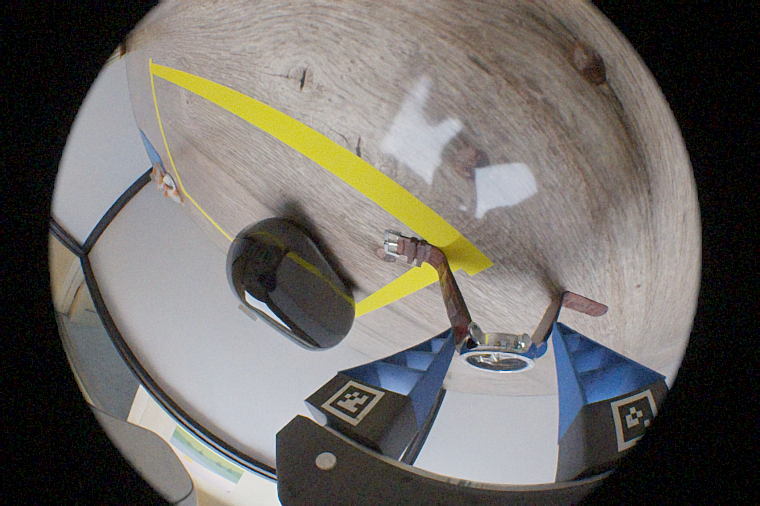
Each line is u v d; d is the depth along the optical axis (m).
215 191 0.219
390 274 0.165
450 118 0.064
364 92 0.069
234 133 0.118
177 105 0.113
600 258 0.061
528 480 0.122
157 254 0.411
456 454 0.353
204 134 0.134
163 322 0.348
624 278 0.053
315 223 0.159
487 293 0.127
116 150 0.206
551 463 0.118
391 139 0.082
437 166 0.082
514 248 0.091
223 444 0.258
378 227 0.130
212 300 0.472
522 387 0.283
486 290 0.126
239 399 0.377
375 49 0.052
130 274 0.318
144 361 0.246
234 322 0.481
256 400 0.400
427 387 0.067
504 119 0.053
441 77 0.052
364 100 0.072
